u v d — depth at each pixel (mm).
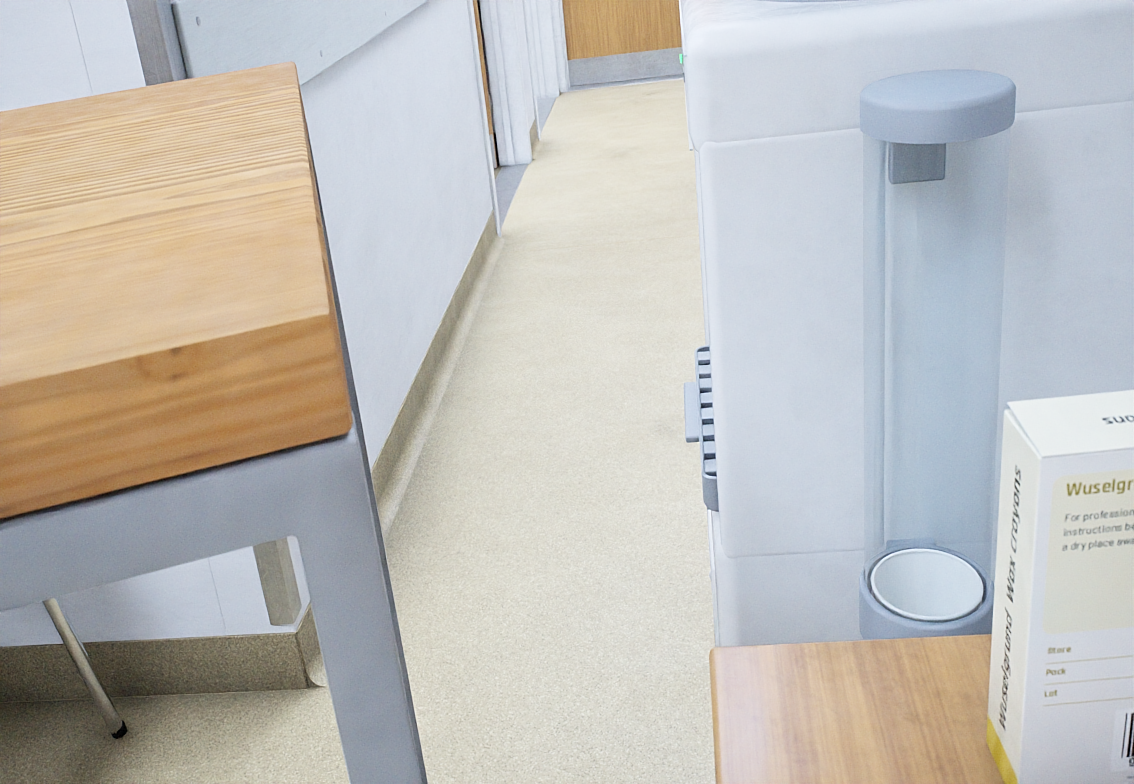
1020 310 727
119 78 1429
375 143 2345
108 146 547
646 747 1555
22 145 580
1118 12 656
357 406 813
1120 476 315
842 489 786
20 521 291
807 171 706
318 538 315
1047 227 706
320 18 1996
